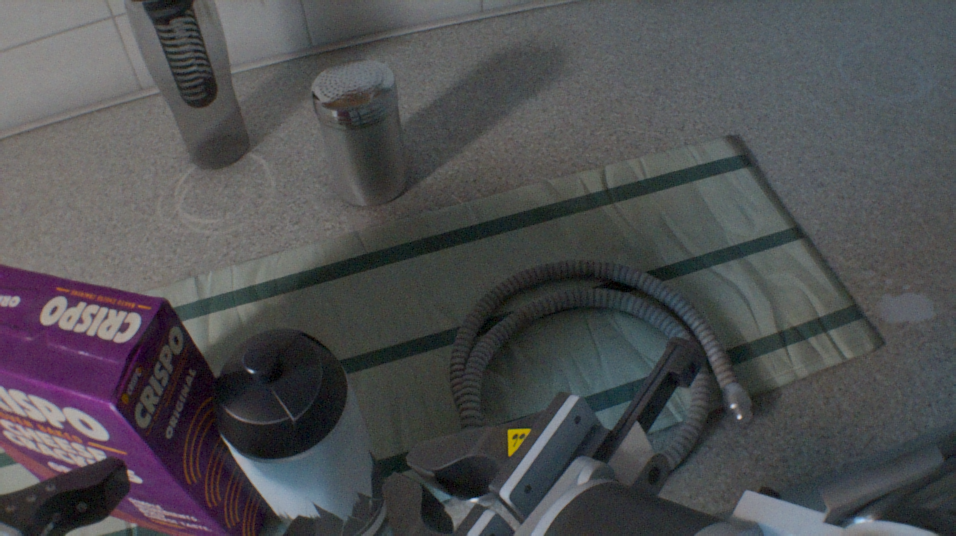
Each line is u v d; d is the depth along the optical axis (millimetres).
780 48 830
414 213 691
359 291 633
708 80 796
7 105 793
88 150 779
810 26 858
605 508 217
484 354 564
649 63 818
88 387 332
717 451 530
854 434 530
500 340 580
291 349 387
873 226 656
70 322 355
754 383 560
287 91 818
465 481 296
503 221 671
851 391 552
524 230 665
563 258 645
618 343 589
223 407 372
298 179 728
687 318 587
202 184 732
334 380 391
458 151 741
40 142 795
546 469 255
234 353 390
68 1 734
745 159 708
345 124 622
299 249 661
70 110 822
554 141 743
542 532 220
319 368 384
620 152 729
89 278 662
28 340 349
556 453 258
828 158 713
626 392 562
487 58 835
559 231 664
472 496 301
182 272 661
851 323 588
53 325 354
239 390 373
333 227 686
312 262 651
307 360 385
